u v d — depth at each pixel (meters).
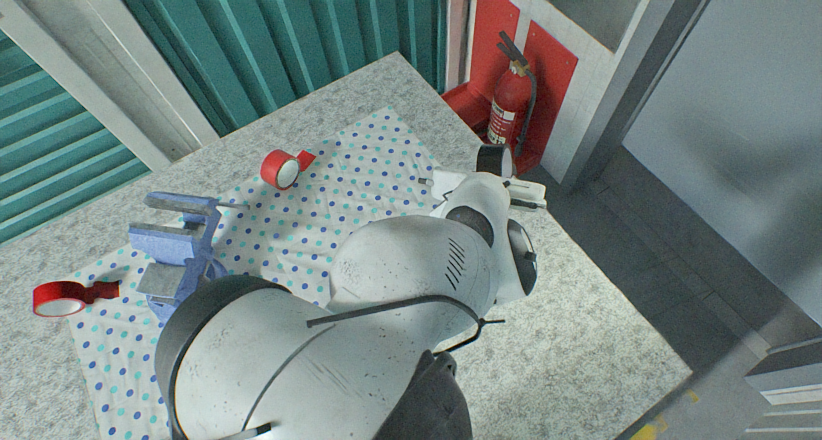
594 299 0.939
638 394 0.850
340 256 0.295
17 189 1.292
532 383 0.866
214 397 0.232
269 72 1.473
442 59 1.931
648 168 1.641
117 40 1.151
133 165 1.441
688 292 1.689
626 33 1.218
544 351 0.893
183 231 0.837
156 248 0.849
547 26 1.468
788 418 1.342
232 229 1.041
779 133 1.164
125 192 1.099
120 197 1.093
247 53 1.380
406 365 0.244
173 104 1.340
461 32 1.900
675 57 1.306
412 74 1.251
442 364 0.247
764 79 1.125
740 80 1.178
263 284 0.288
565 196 1.898
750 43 1.109
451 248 0.304
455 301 0.280
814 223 1.211
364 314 0.257
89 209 1.080
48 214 1.399
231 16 1.256
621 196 1.860
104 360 0.910
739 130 1.255
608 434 0.820
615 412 0.837
